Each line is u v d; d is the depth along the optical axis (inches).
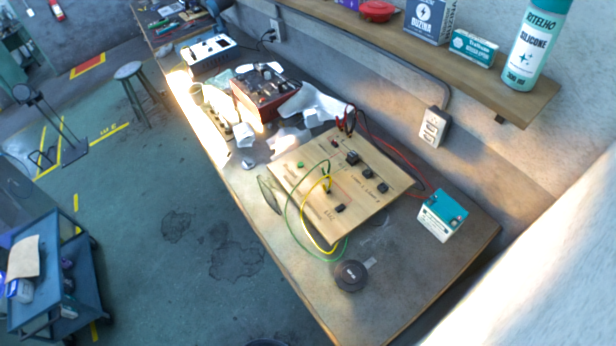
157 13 94.43
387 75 35.46
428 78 28.90
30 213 56.99
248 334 54.48
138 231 72.52
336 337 24.59
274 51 61.32
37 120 119.84
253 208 34.85
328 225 30.89
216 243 69.17
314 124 42.97
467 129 28.70
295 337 53.68
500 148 25.96
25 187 58.22
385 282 27.70
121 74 86.81
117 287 61.77
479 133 27.50
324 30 41.52
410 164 37.15
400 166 37.27
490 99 16.73
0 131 119.89
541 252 14.35
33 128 115.31
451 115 29.74
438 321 27.08
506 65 17.11
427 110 30.50
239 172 38.77
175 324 56.00
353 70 41.11
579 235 10.30
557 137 19.86
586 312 5.44
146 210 77.05
